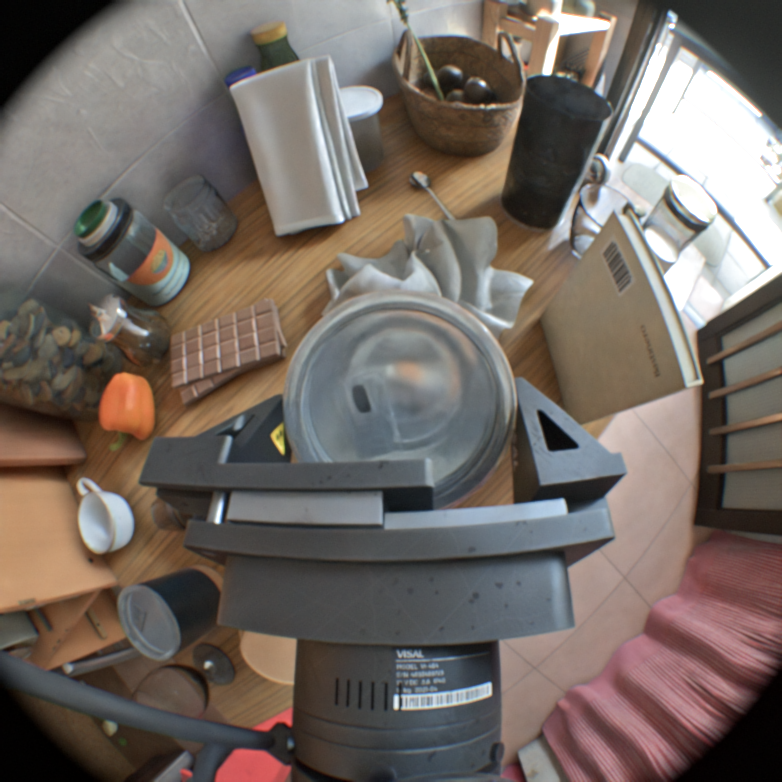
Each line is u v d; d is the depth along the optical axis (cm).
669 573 91.5
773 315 62.5
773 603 42.5
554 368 38.1
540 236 41.9
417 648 6.0
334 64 39.8
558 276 40.5
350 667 5.9
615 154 132.4
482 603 6.1
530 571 6.4
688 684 51.3
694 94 148.3
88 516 36.1
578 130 24.5
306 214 41.9
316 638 6.0
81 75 16.2
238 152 43.8
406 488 7.8
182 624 25.8
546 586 6.1
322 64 28.4
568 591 6.1
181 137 34.6
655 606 88.6
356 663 5.9
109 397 35.6
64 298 37.3
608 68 59.4
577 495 10.6
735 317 81.9
